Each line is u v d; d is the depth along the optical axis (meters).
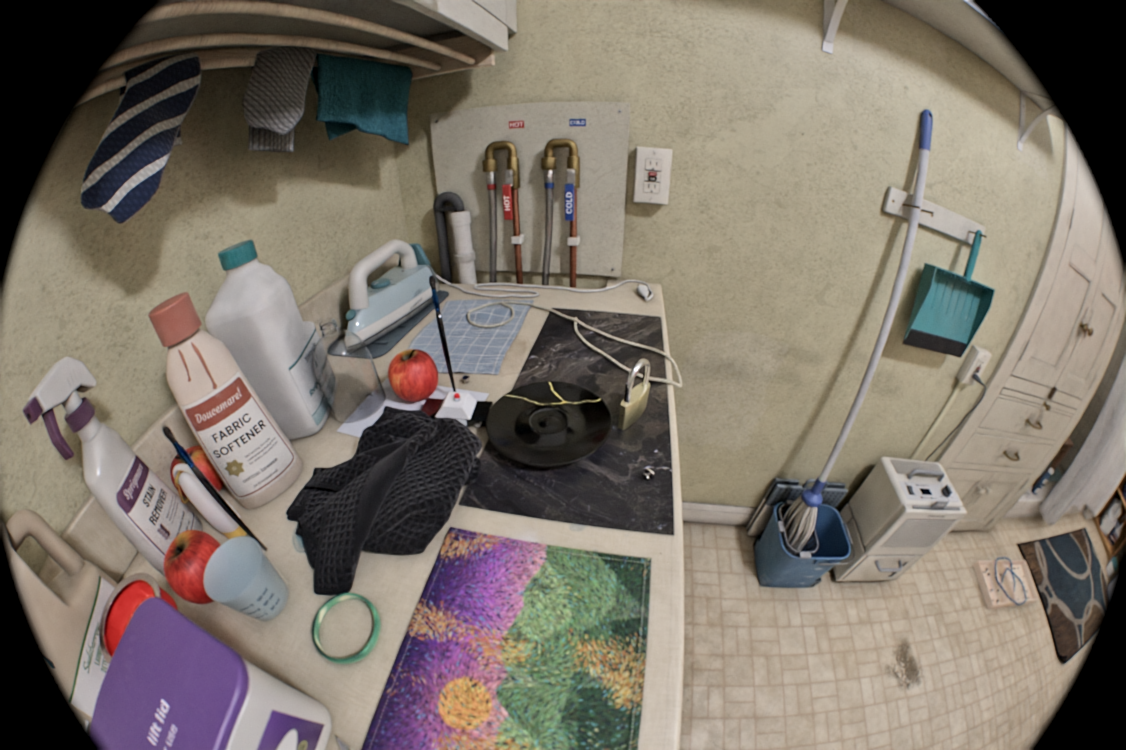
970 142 0.418
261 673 0.145
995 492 1.000
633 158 0.676
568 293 0.788
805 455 1.092
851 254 0.690
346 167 0.590
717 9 0.440
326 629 0.254
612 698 0.224
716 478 1.226
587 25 0.509
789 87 0.508
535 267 0.859
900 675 0.797
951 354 0.701
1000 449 0.864
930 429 0.912
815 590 1.111
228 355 0.283
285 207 0.477
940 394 0.837
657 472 0.396
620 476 0.393
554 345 0.607
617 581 0.300
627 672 0.239
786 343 0.871
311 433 0.435
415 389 0.463
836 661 0.897
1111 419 0.560
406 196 0.796
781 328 0.850
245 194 0.392
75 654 0.088
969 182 0.477
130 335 0.266
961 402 0.829
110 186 0.140
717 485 1.247
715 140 0.618
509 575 0.305
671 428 0.454
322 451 0.420
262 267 0.348
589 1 0.474
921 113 0.435
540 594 0.291
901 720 0.676
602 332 0.632
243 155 0.363
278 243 0.484
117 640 0.134
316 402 0.435
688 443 1.147
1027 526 1.088
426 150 0.718
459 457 0.363
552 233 0.799
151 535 0.225
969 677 0.685
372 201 0.697
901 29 0.329
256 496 0.338
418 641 0.254
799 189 0.637
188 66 0.151
